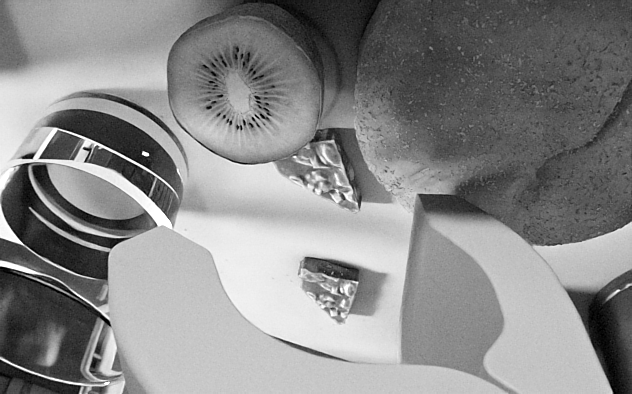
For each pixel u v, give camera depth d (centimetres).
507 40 15.0
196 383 10.7
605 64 14.9
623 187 17.8
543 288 13.1
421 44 16.0
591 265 28.4
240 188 27.6
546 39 14.8
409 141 17.8
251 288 33.3
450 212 16.8
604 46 14.7
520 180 18.0
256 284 33.0
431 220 16.2
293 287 32.7
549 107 16.0
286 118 19.7
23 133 26.8
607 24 14.4
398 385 10.8
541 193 18.2
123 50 22.8
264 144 20.5
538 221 19.2
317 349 37.3
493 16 14.9
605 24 14.4
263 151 20.7
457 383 10.8
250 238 30.1
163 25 21.8
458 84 16.1
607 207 18.4
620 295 28.0
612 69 14.9
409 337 18.5
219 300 12.8
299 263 31.1
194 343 11.6
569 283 29.6
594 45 14.7
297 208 28.1
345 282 30.4
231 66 18.7
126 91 24.3
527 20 14.7
